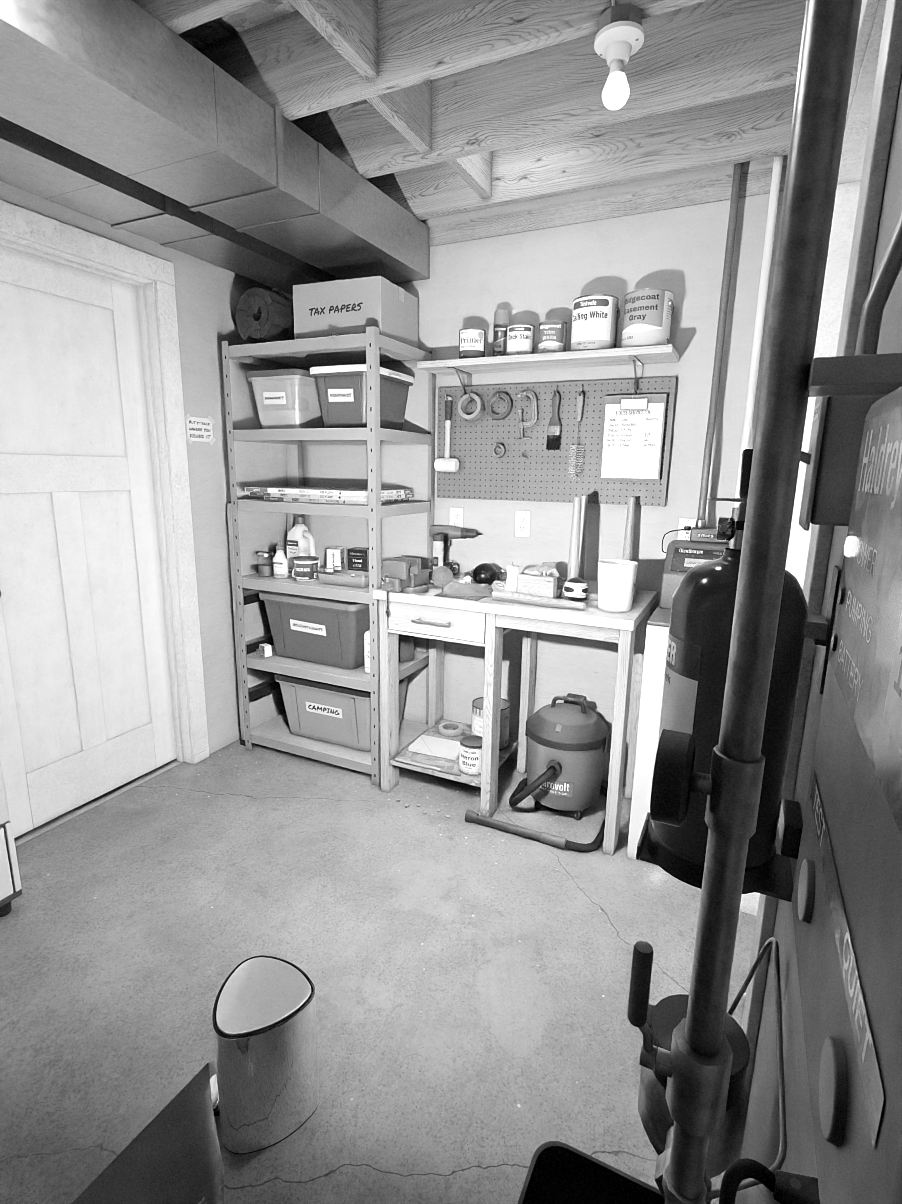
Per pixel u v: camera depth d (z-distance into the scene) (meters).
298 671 2.723
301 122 2.209
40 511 2.183
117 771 2.566
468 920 1.865
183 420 2.557
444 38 1.552
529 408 2.536
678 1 1.339
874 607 0.189
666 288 2.262
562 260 2.402
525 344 2.371
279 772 2.747
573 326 2.270
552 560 2.645
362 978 1.647
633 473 2.373
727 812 0.439
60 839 2.233
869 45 1.010
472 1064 1.414
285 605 2.764
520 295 2.497
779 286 0.375
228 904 1.916
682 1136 0.509
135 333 2.429
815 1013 0.208
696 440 2.312
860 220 0.700
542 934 1.813
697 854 0.722
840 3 0.336
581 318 2.229
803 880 0.244
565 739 2.284
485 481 2.680
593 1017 1.541
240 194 1.856
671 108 1.732
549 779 2.342
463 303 2.607
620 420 2.357
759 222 2.101
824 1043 0.175
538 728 2.357
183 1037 1.469
